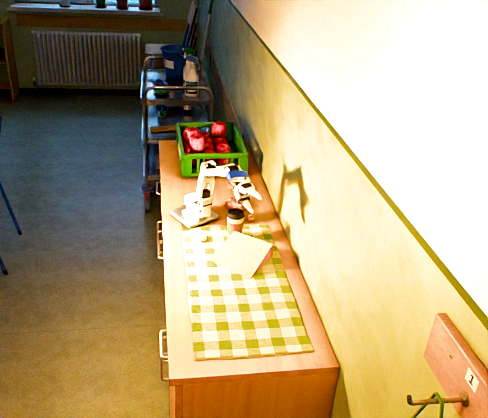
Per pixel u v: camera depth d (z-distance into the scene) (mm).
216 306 1637
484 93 798
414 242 1025
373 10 1190
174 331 1534
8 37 5415
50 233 3492
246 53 2806
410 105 1029
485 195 801
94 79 5895
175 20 5712
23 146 4658
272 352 1480
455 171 880
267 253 1835
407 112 1042
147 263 3268
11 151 4554
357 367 1335
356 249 1324
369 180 1234
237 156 2369
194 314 1597
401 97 1065
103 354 2597
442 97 914
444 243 918
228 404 1460
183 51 3827
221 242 1949
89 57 5772
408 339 1059
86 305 2900
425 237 983
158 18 5682
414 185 1020
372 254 1226
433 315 961
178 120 3990
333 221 1490
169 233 1986
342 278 1428
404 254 1068
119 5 5552
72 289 3010
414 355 1036
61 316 2812
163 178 2376
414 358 1036
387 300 1152
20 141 4747
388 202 1136
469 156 840
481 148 809
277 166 2156
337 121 1440
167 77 3963
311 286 1718
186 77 3563
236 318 1595
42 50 5615
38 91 5860
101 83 5816
